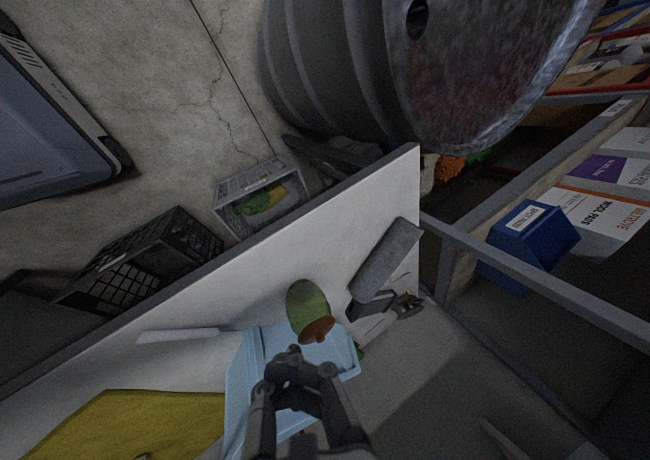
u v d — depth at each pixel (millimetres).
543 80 426
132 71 668
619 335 247
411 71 270
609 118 534
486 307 640
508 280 498
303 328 242
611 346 488
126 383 255
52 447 242
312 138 1096
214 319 273
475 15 274
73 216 780
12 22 527
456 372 550
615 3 1737
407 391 555
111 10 590
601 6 367
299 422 327
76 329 912
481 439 452
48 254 801
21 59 484
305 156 1130
